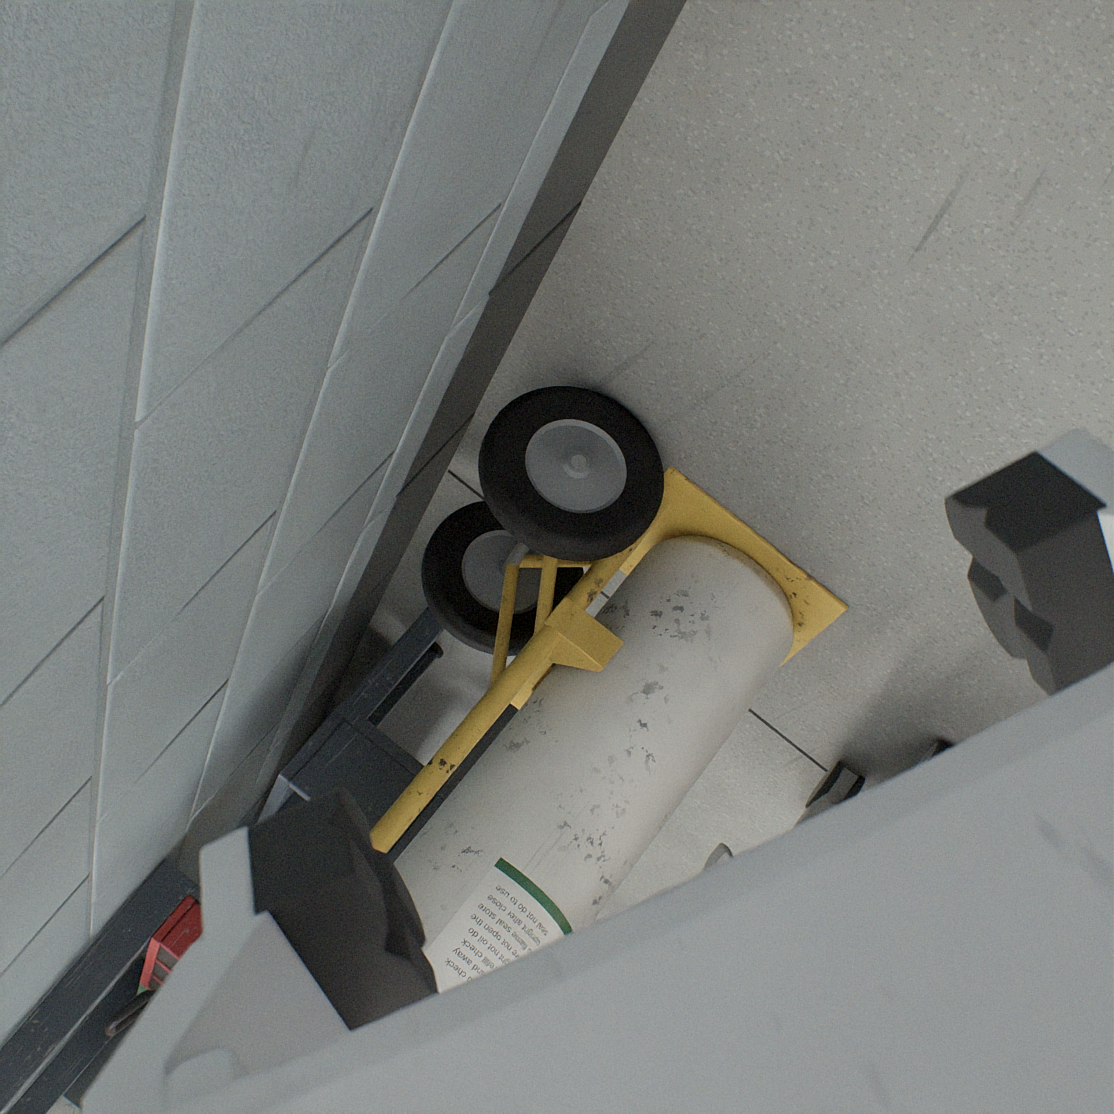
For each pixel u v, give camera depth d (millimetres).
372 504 1851
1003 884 94
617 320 1738
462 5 867
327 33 735
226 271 856
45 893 1715
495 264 1475
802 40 1319
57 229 637
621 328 1743
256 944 137
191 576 1296
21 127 549
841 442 1662
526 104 1146
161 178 699
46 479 837
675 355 1722
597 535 1757
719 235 1552
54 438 806
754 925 100
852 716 2014
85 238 667
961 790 103
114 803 1726
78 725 1304
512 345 1883
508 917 1644
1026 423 1483
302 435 1303
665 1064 93
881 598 1809
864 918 97
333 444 1421
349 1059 105
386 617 2613
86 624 1113
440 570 2022
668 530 1953
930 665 1842
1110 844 93
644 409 1822
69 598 1031
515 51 1022
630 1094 92
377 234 1061
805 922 99
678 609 1833
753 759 2239
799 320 1571
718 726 1825
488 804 1707
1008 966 89
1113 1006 83
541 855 1677
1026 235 1326
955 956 91
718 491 1849
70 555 969
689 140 1483
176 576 1251
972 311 1426
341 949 143
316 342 1127
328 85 786
